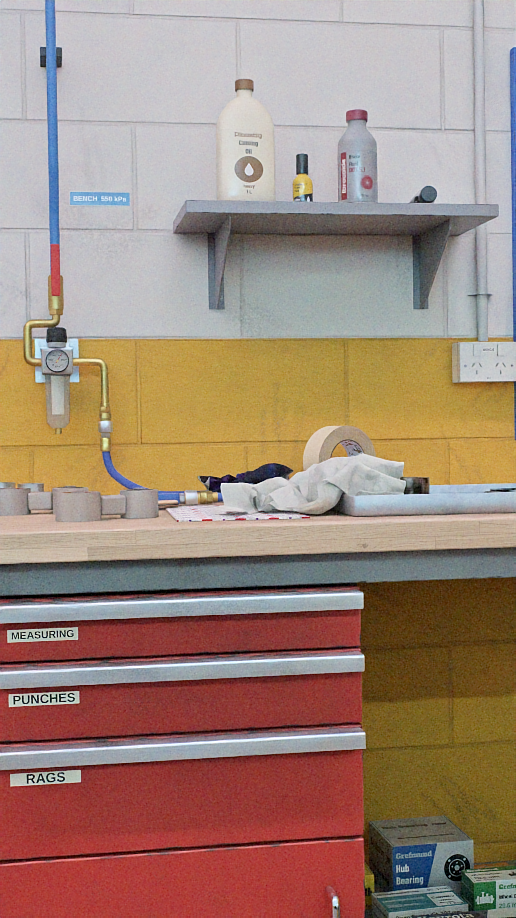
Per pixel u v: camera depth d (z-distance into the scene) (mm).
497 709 2490
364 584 2441
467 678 2479
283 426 2410
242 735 1666
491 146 2468
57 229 2282
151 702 1654
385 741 2454
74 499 1761
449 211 2228
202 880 1670
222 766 1671
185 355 2376
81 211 2340
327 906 1698
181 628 1659
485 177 2444
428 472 2459
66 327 2339
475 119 2444
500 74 2469
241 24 2383
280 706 1683
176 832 1663
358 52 2421
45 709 1632
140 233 2358
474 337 2469
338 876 1700
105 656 1644
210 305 2379
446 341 2460
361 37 2422
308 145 2408
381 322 2438
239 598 1642
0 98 2312
